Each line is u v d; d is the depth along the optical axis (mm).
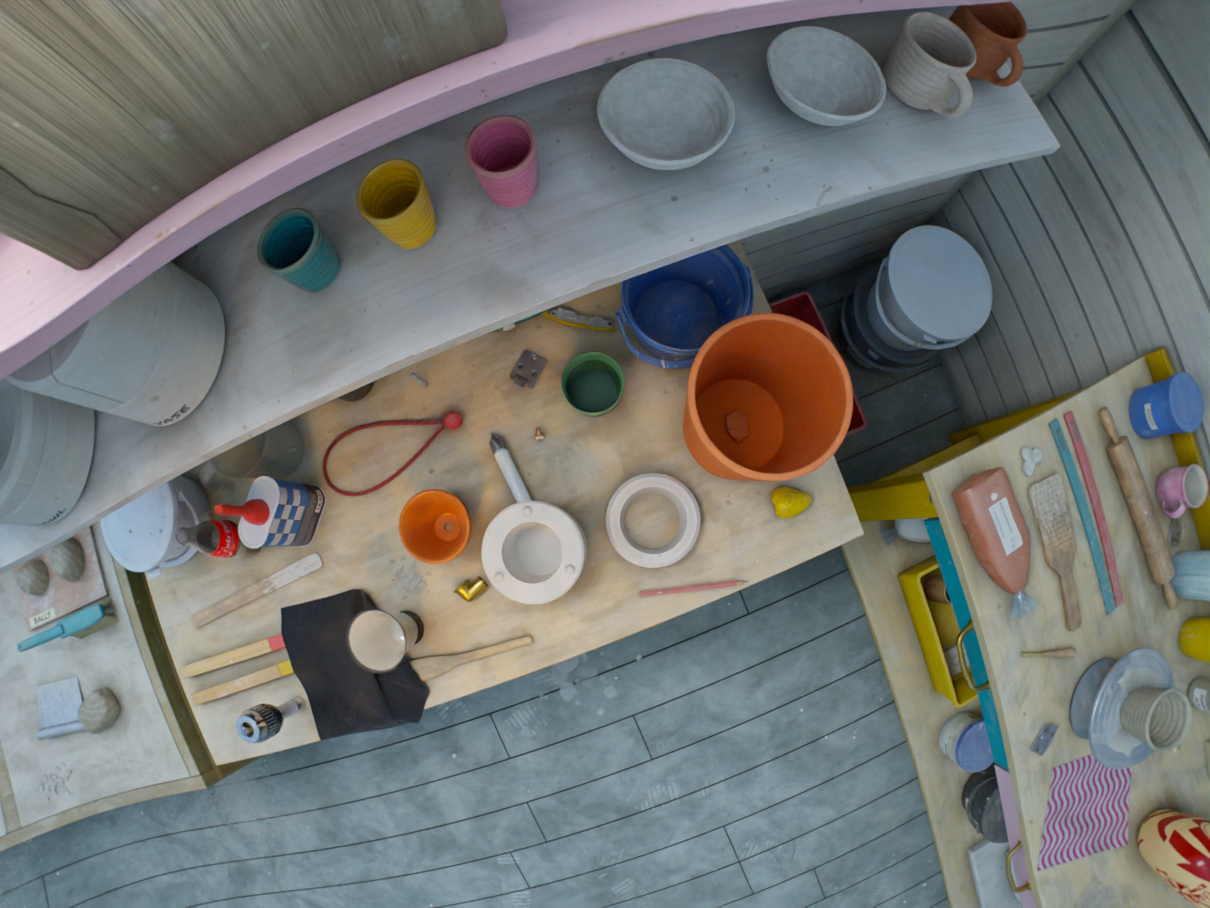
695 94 579
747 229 597
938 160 609
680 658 1819
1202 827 829
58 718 992
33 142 181
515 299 587
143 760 998
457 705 1798
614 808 1767
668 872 1743
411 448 1024
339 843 1737
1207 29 689
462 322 584
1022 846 998
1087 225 1073
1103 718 836
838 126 611
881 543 1658
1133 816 921
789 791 1774
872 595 1643
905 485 1171
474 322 584
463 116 609
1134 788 927
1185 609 968
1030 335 1439
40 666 1013
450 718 1793
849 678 1813
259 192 273
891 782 1775
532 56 270
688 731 1795
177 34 172
